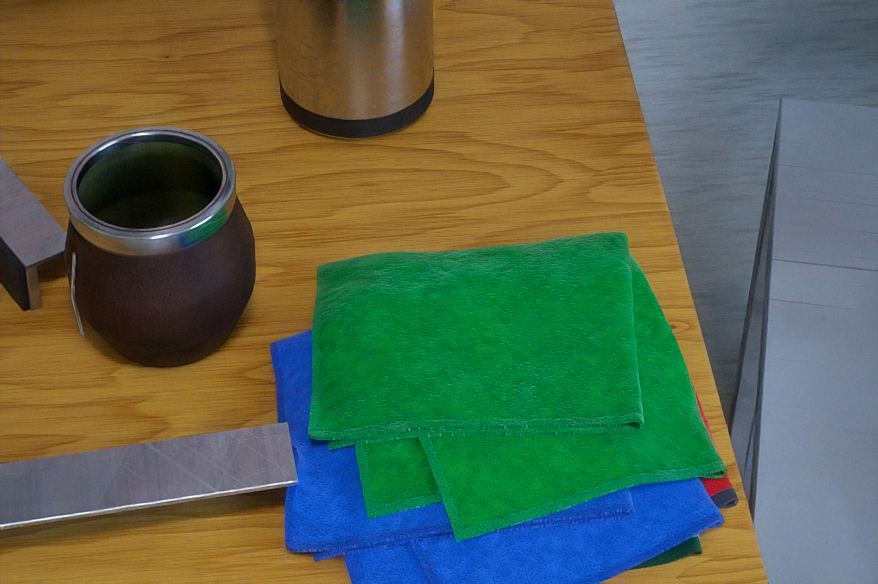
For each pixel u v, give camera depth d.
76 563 0.786
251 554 0.789
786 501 0.927
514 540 0.783
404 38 0.949
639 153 0.978
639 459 0.796
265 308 0.896
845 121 1.142
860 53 1.450
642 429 0.804
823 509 0.923
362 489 0.793
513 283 0.863
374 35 0.937
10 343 0.879
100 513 0.770
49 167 0.971
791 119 1.143
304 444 0.819
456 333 0.843
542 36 1.053
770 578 0.892
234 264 0.832
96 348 0.877
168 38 1.052
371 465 0.799
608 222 0.940
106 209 0.872
